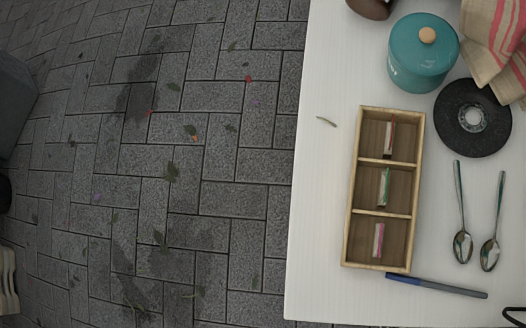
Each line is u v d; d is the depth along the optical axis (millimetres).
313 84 622
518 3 471
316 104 619
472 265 592
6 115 1195
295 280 592
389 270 544
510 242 596
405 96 620
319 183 606
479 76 549
